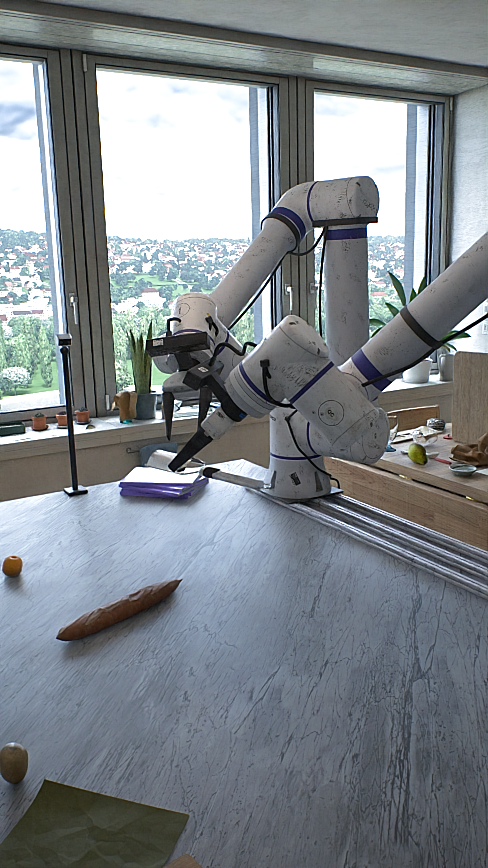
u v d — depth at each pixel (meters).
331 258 1.926
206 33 3.583
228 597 1.591
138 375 4.024
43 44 3.658
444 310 1.291
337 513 2.080
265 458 4.391
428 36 3.836
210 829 0.938
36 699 1.232
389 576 1.674
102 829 0.942
